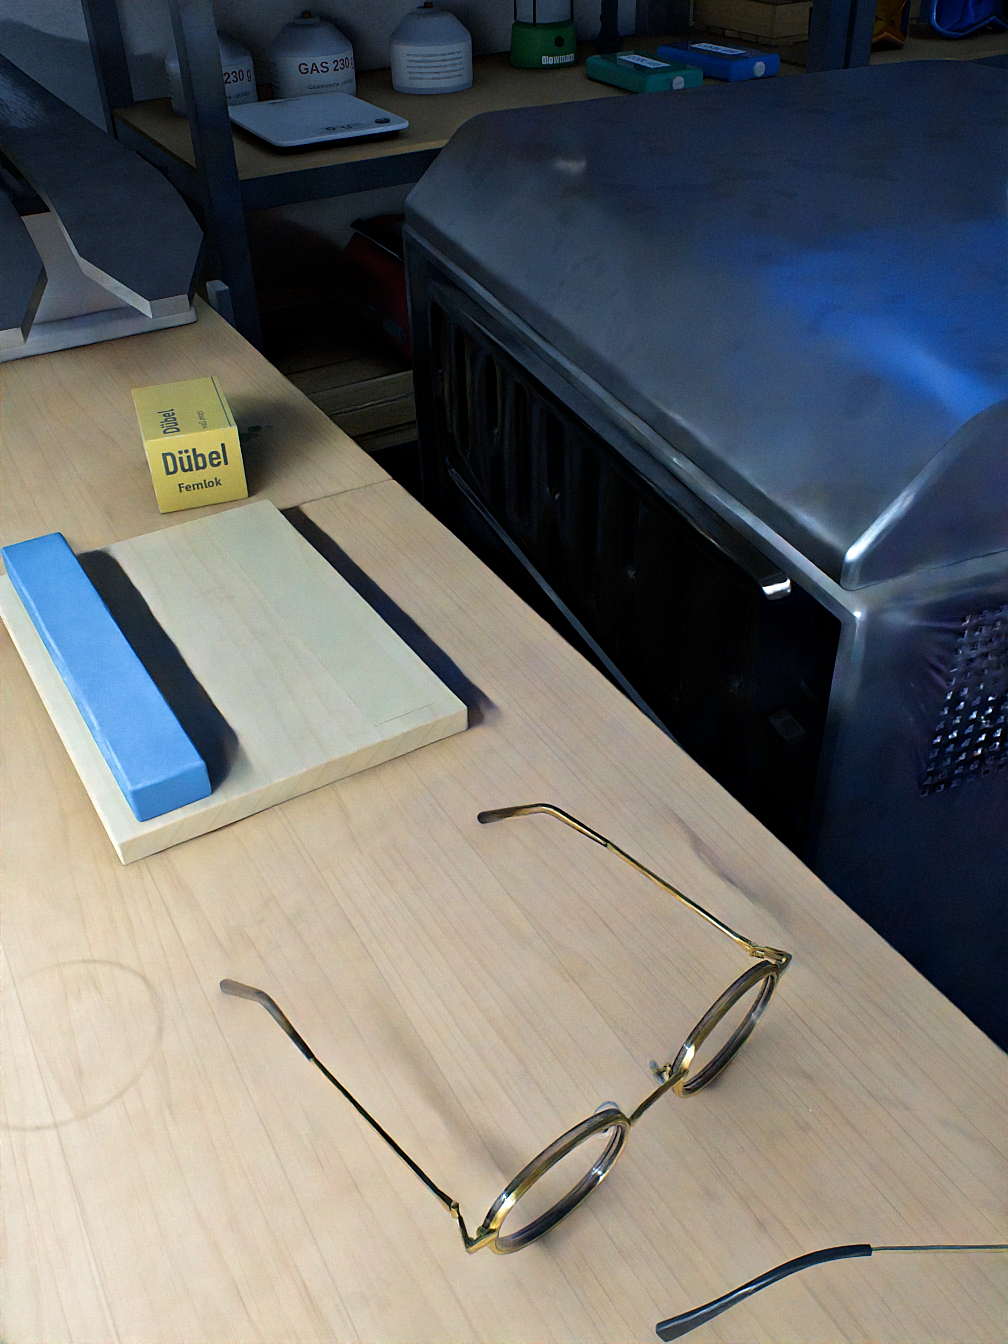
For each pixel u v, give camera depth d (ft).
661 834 1.525
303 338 6.172
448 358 3.828
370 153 4.587
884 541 2.017
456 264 3.517
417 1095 1.234
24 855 1.527
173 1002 1.337
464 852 1.509
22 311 2.371
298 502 2.253
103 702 1.614
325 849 1.520
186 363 2.799
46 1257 1.109
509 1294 1.071
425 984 1.347
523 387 3.284
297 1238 1.117
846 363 2.200
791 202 2.873
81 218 2.534
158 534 2.088
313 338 6.168
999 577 2.116
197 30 4.073
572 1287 1.074
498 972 1.357
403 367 5.835
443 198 3.592
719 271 2.566
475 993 1.335
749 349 2.395
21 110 3.239
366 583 2.017
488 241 3.298
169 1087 1.250
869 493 2.043
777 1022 1.293
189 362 2.804
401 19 5.837
